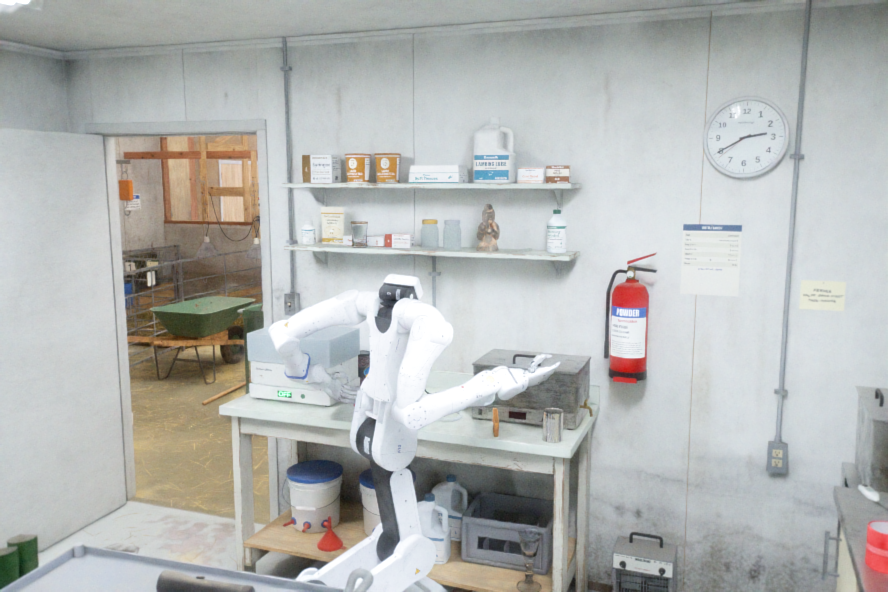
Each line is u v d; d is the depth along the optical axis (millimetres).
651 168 3132
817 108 2896
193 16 3167
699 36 3003
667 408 3244
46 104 4019
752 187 3011
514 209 3357
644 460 3310
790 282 2991
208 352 8158
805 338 3020
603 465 3377
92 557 2056
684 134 3070
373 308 2670
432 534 3201
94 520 4168
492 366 3056
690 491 3260
